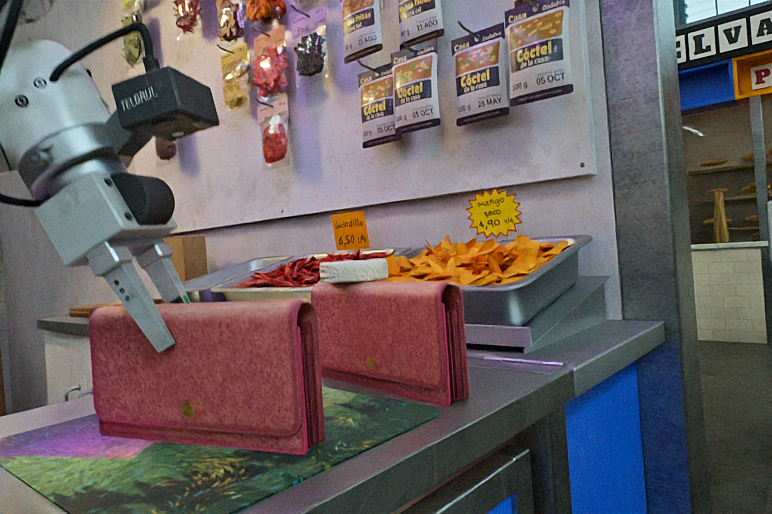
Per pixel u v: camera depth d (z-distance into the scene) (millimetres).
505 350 667
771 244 812
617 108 831
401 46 1026
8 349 2859
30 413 530
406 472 351
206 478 337
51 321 1519
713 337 4991
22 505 321
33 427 481
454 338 467
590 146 840
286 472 337
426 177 1043
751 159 6415
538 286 706
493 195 910
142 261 441
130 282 389
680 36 5029
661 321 796
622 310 843
